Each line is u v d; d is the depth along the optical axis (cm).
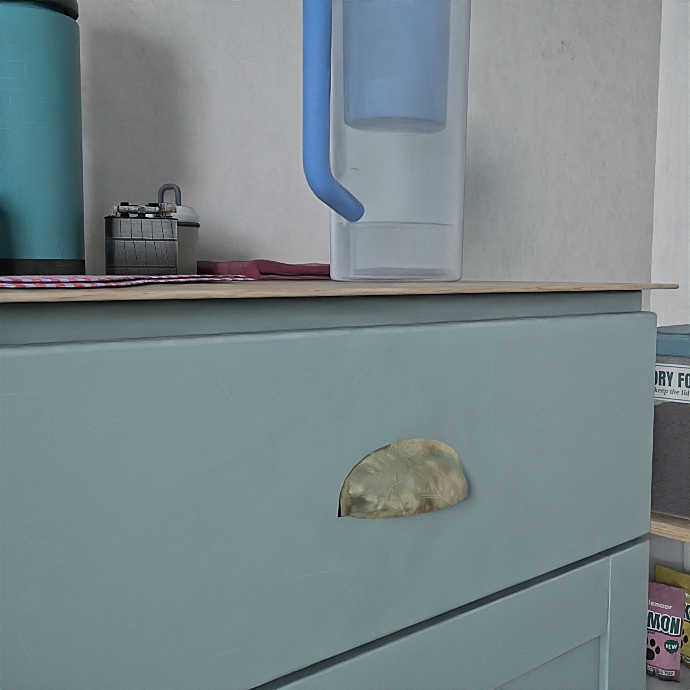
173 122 86.3
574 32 131.1
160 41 84.8
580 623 63.6
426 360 50.6
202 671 41.4
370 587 48.7
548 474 59.7
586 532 63.4
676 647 124.1
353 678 48.2
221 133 90.2
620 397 65.4
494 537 56.1
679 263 147.4
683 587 129.5
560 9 128.3
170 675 40.2
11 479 34.6
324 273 77.7
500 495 56.2
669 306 149.1
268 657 44.0
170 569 39.8
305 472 44.9
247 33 91.6
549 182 129.5
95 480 37.0
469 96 116.0
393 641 50.4
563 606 61.9
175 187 75.8
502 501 56.4
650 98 147.1
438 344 51.2
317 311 47.2
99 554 37.4
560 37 128.8
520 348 56.6
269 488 43.4
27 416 34.8
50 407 35.4
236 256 92.5
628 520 67.4
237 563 42.3
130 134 83.3
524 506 58.1
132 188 83.8
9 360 34.2
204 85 88.5
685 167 145.8
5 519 34.5
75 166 64.6
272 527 43.7
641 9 143.3
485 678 56.3
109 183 82.2
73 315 37.8
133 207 67.5
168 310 41.0
